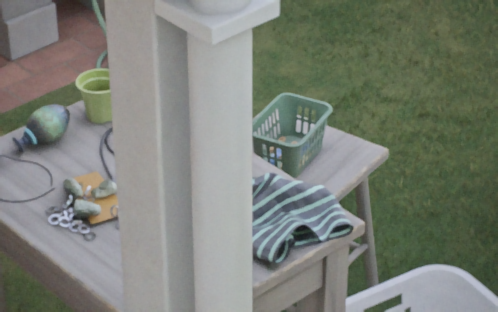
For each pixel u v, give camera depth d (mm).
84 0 4963
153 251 1875
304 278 2750
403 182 4131
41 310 3687
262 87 4547
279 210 2763
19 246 2818
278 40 4782
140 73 1731
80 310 2726
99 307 2662
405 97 4496
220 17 1602
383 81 4572
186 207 1847
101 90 3065
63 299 2763
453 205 4042
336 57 4693
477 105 4457
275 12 1642
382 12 4932
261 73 4614
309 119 3465
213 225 1773
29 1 4638
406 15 4915
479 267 3820
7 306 3676
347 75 4602
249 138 1727
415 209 4027
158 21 1670
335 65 4652
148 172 1806
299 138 3498
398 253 3869
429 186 4115
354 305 3298
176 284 1900
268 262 2660
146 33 1687
